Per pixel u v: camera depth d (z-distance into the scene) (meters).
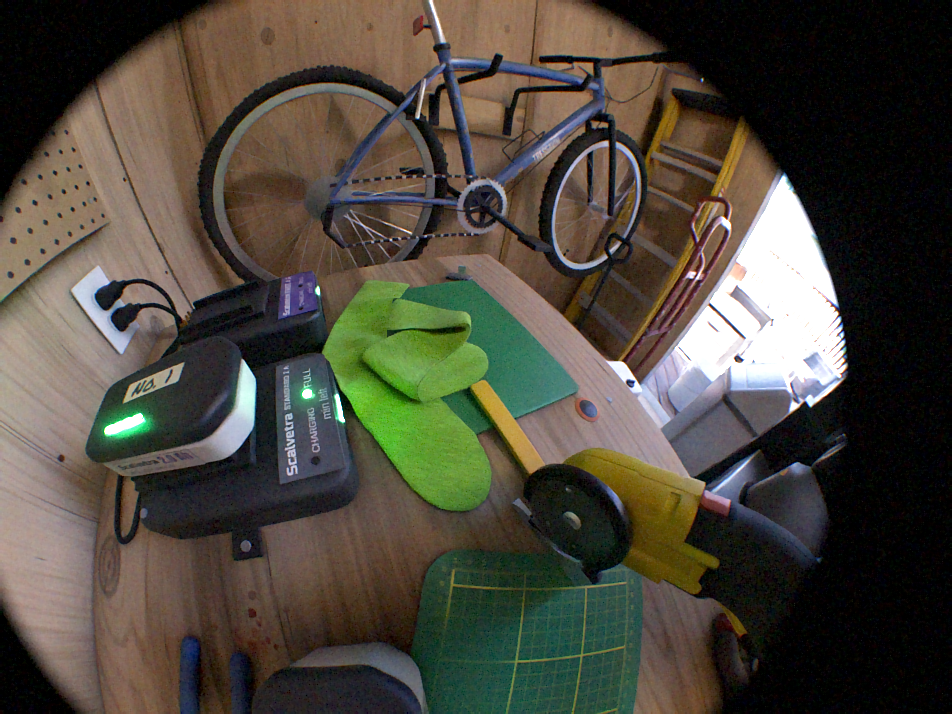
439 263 0.391
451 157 0.721
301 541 0.159
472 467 0.187
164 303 0.342
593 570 0.107
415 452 0.195
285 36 0.244
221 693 0.086
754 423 0.456
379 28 0.282
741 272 2.171
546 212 0.663
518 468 0.188
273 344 0.239
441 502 0.173
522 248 1.144
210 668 0.096
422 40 0.331
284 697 0.058
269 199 0.681
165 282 0.344
